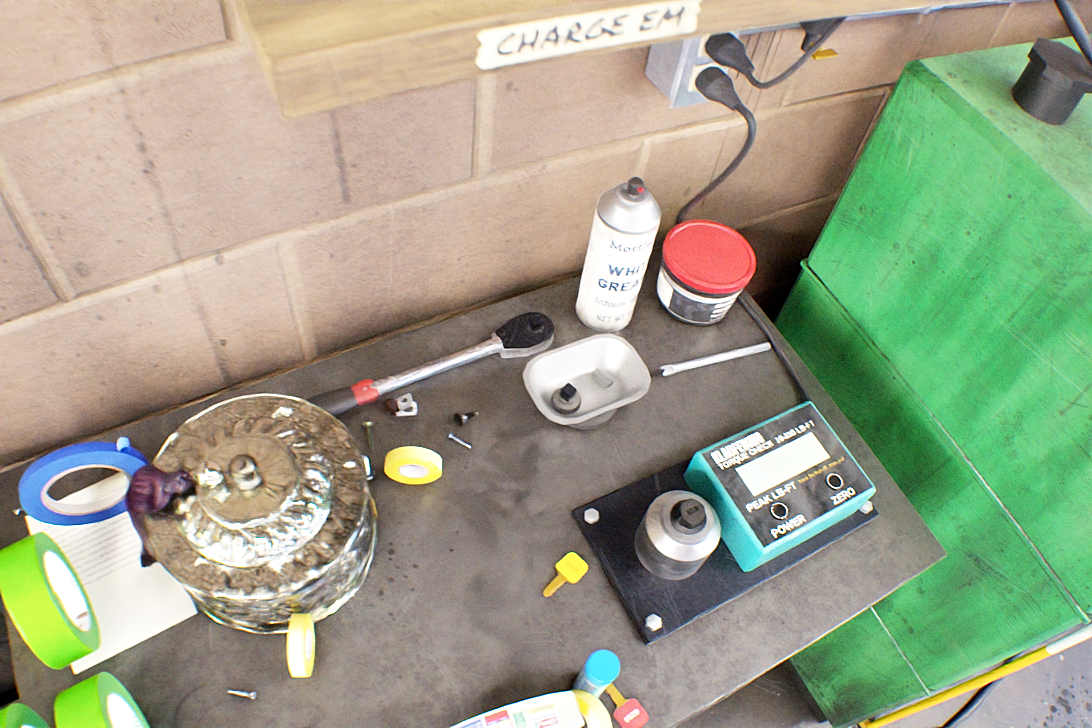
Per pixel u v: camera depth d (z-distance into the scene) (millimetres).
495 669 658
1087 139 734
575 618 693
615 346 831
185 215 618
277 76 306
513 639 676
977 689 1562
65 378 686
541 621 688
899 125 818
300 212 679
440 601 689
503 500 755
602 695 653
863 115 984
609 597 707
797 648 693
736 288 846
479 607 690
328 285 773
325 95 325
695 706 654
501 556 721
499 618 686
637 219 751
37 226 550
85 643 569
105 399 736
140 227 603
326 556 606
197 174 593
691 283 842
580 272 975
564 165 799
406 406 786
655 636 681
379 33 336
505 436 797
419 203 745
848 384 1049
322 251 731
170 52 500
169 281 664
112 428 779
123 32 470
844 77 897
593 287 839
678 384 857
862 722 1339
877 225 903
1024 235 718
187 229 630
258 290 729
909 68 778
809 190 1075
